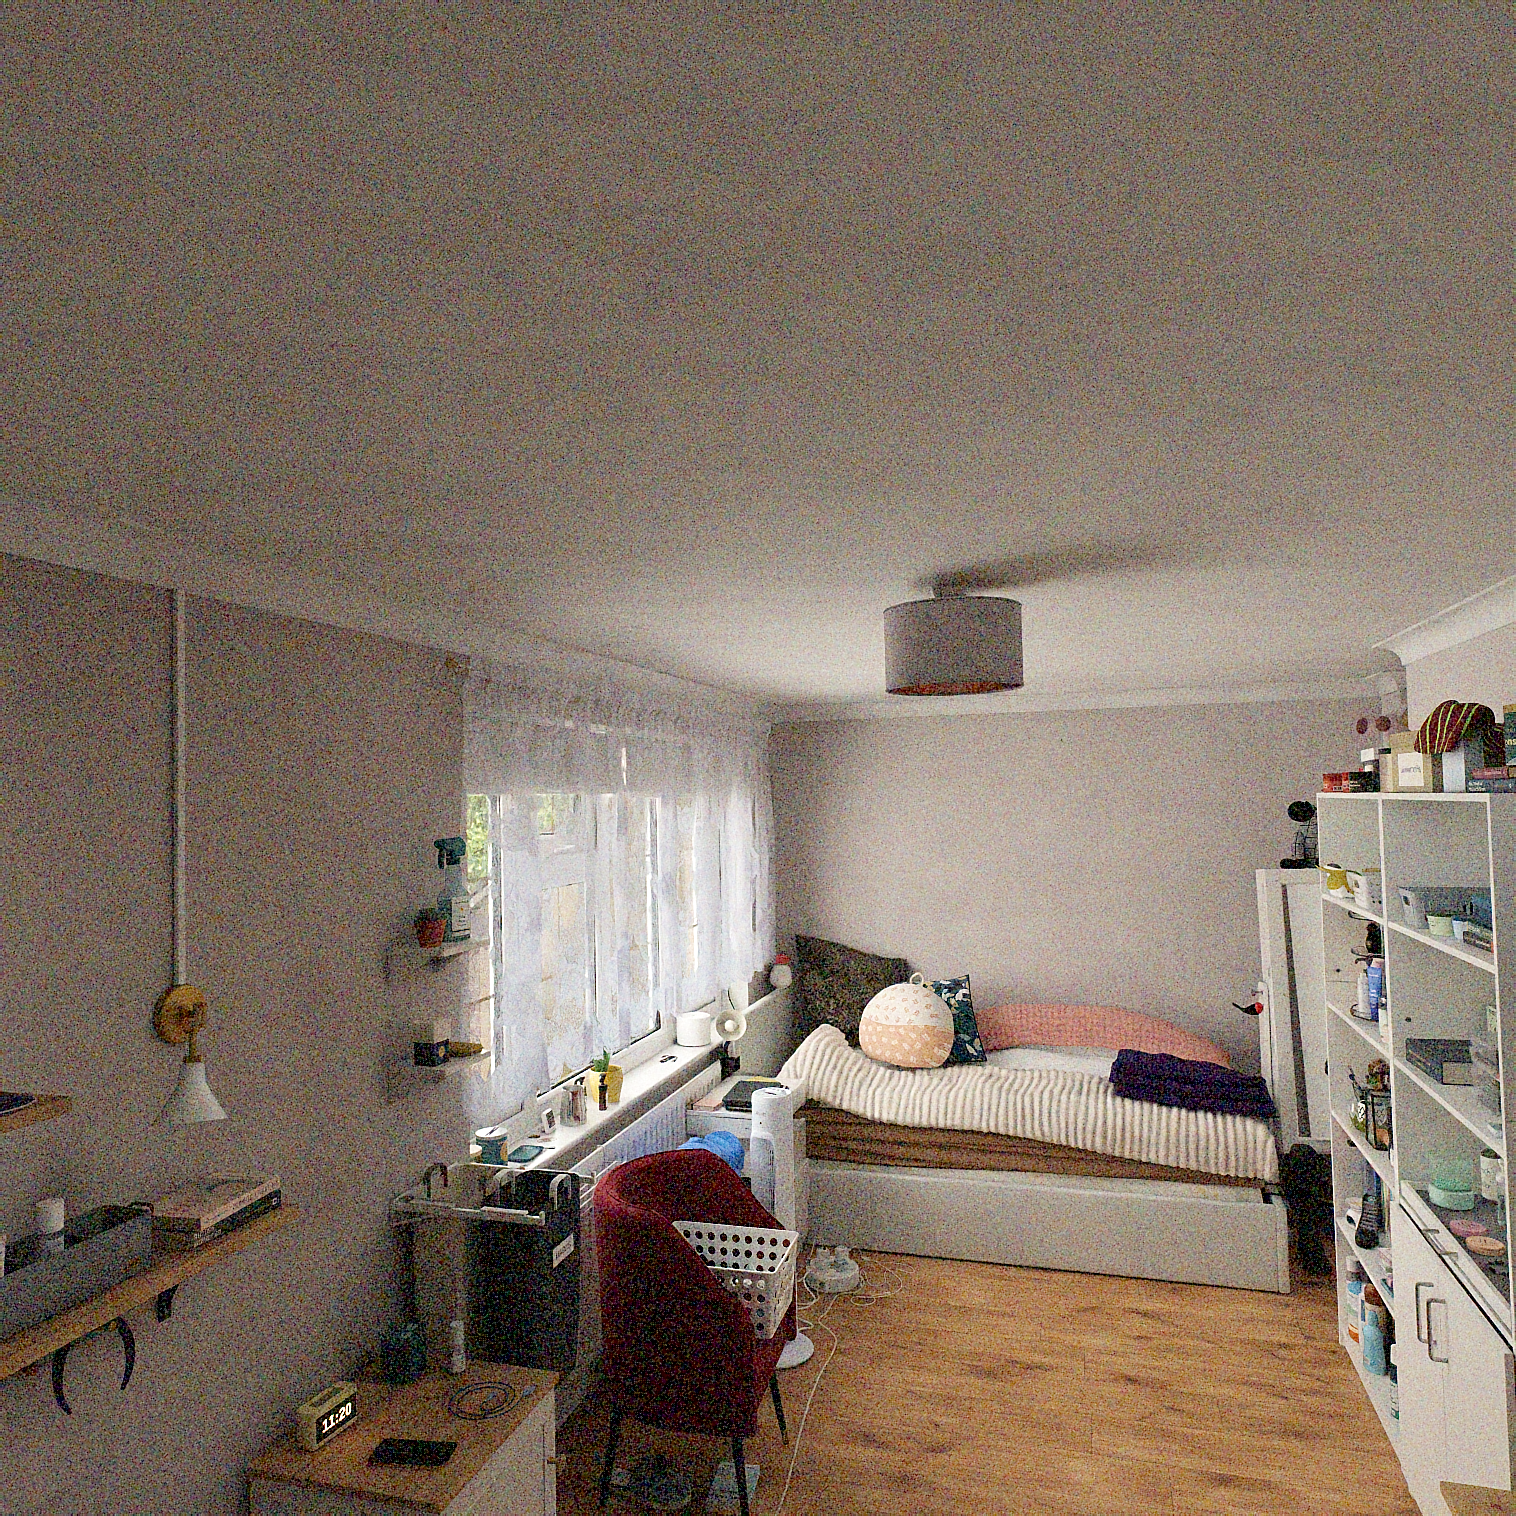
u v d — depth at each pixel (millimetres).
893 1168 4353
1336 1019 3553
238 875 2034
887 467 1545
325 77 694
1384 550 2164
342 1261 2279
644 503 1703
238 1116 2015
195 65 680
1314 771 4833
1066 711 5155
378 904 2434
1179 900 4983
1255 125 766
